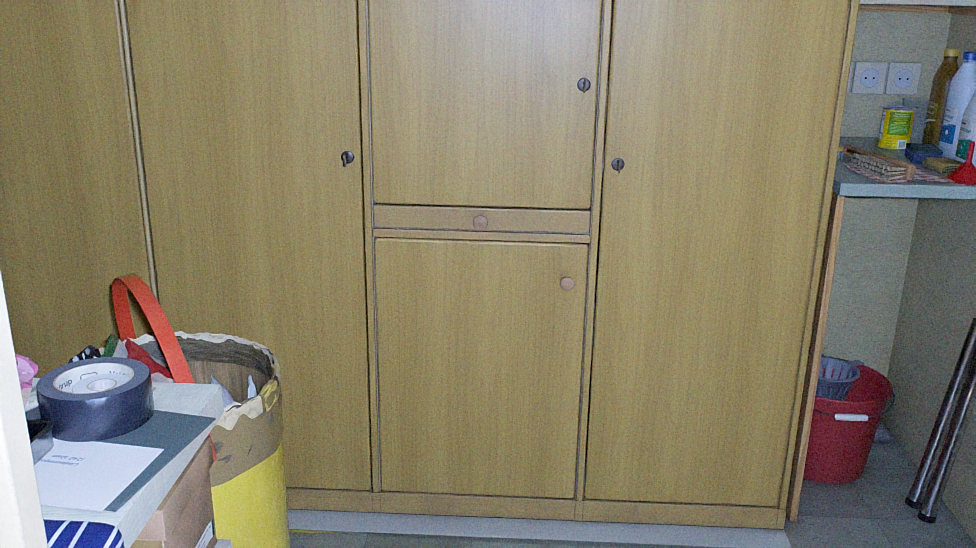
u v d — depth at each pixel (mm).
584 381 2104
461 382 2120
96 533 795
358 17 1857
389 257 2026
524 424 2149
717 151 1913
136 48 1898
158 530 943
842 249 2609
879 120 2483
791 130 1892
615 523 2224
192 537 1041
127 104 1939
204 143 1959
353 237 2014
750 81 1863
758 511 2198
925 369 2474
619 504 2209
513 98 1897
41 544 572
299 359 2120
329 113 1925
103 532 798
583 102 1893
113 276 2072
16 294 2098
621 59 1860
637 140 1914
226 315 2091
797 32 1827
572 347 2078
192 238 2033
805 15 1815
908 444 2567
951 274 2340
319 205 1993
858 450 2376
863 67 2430
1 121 1964
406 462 2198
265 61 1895
